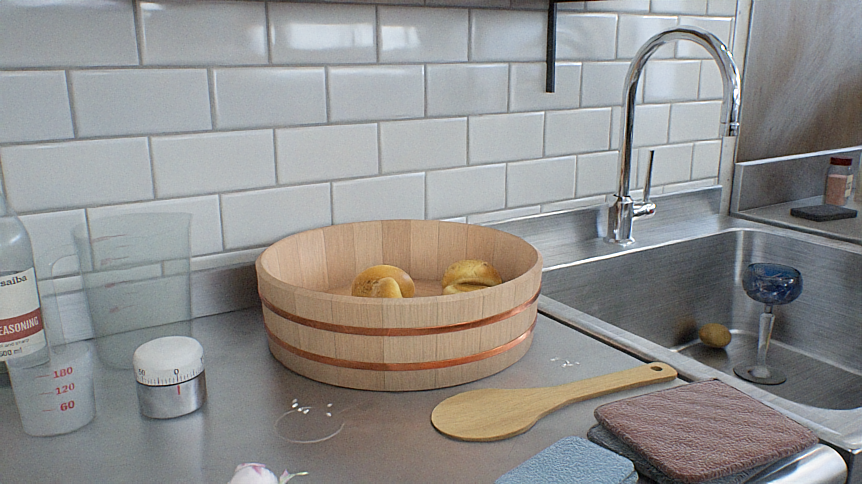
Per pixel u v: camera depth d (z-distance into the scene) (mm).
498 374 727
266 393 687
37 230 771
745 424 583
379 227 960
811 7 1444
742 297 1331
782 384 1134
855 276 1164
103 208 803
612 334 818
